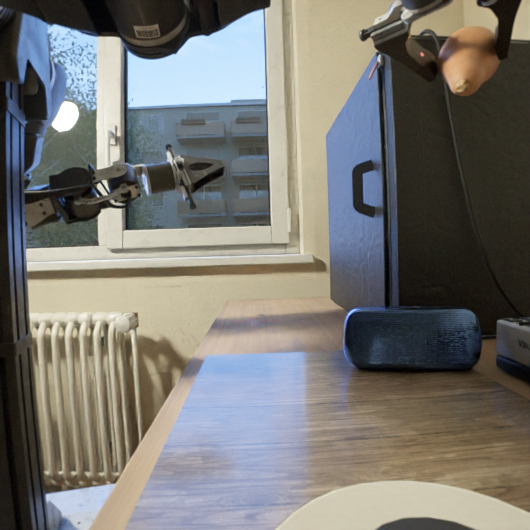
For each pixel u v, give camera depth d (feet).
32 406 1.461
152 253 4.162
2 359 1.312
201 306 3.880
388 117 1.727
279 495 0.645
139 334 3.878
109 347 3.461
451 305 1.702
